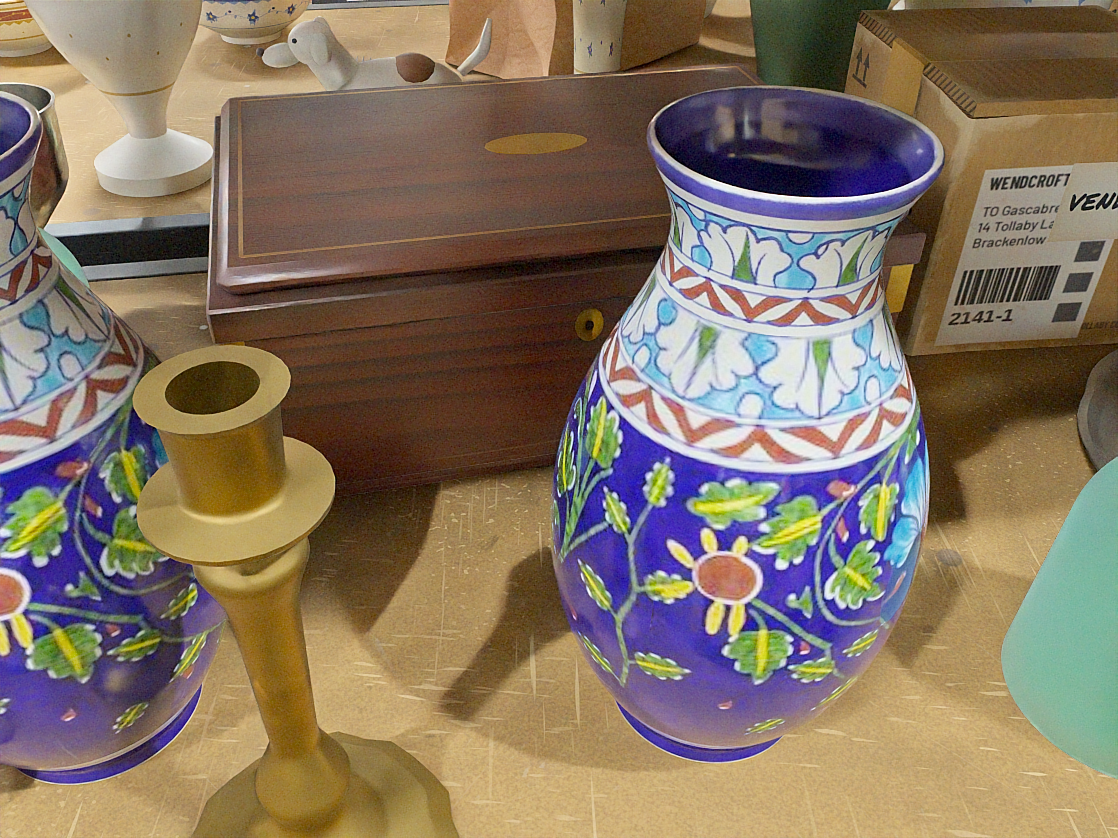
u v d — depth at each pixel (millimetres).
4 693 332
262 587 277
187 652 375
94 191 843
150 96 811
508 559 515
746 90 332
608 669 379
